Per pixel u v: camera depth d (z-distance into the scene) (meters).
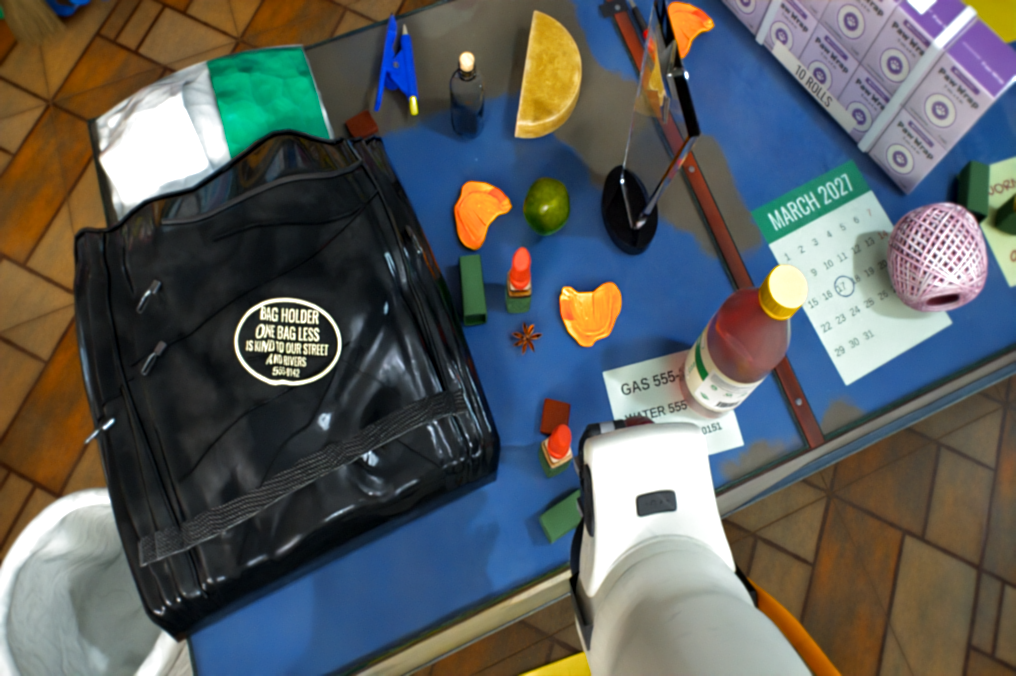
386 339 0.705
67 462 1.645
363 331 0.695
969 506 1.712
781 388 0.794
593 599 0.376
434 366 0.721
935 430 1.764
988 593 1.654
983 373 1.535
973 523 1.701
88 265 0.714
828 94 0.884
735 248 0.843
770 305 0.594
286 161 0.723
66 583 0.920
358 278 0.705
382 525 0.708
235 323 0.678
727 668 0.277
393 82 0.869
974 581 1.661
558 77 0.865
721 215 0.855
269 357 0.674
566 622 1.593
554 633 1.585
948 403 1.641
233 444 0.664
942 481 1.727
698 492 0.382
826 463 1.587
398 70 0.861
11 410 1.674
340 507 0.683
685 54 0.916
